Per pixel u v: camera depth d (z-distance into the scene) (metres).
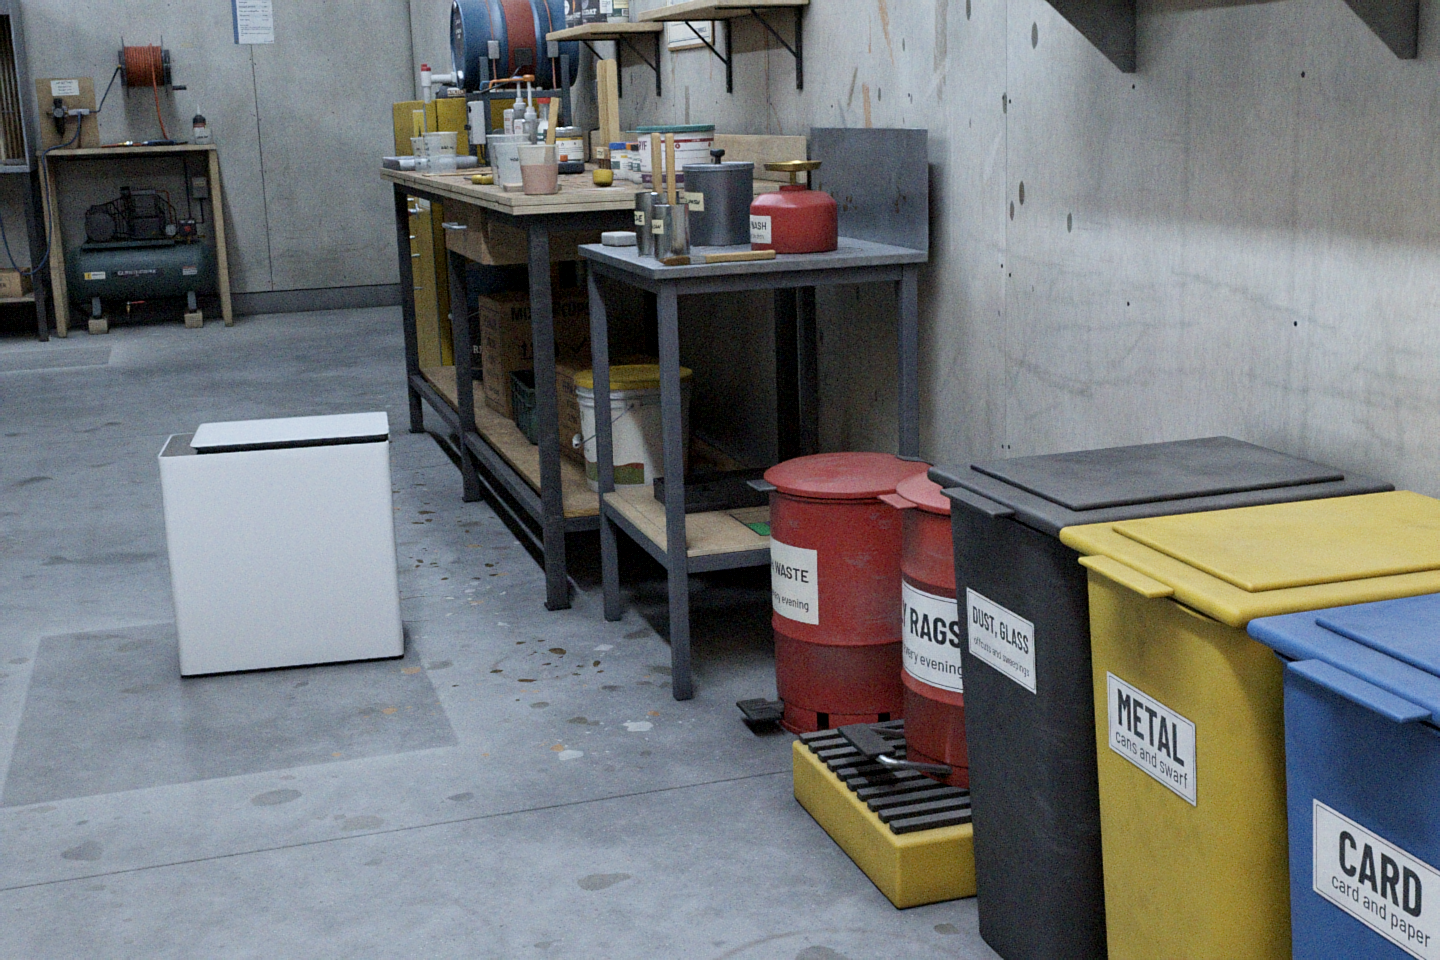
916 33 3.208
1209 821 1.652
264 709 3.219
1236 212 2.291
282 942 2.309
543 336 3.668
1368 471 2.082
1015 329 2.935
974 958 2.204
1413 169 1.956
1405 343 1.997
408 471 5.310
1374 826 1.399
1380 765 1.380
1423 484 1.990
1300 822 1.497
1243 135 2.260
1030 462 2.141
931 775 2.502
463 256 4.731
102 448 5.851
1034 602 1.971
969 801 2.419
